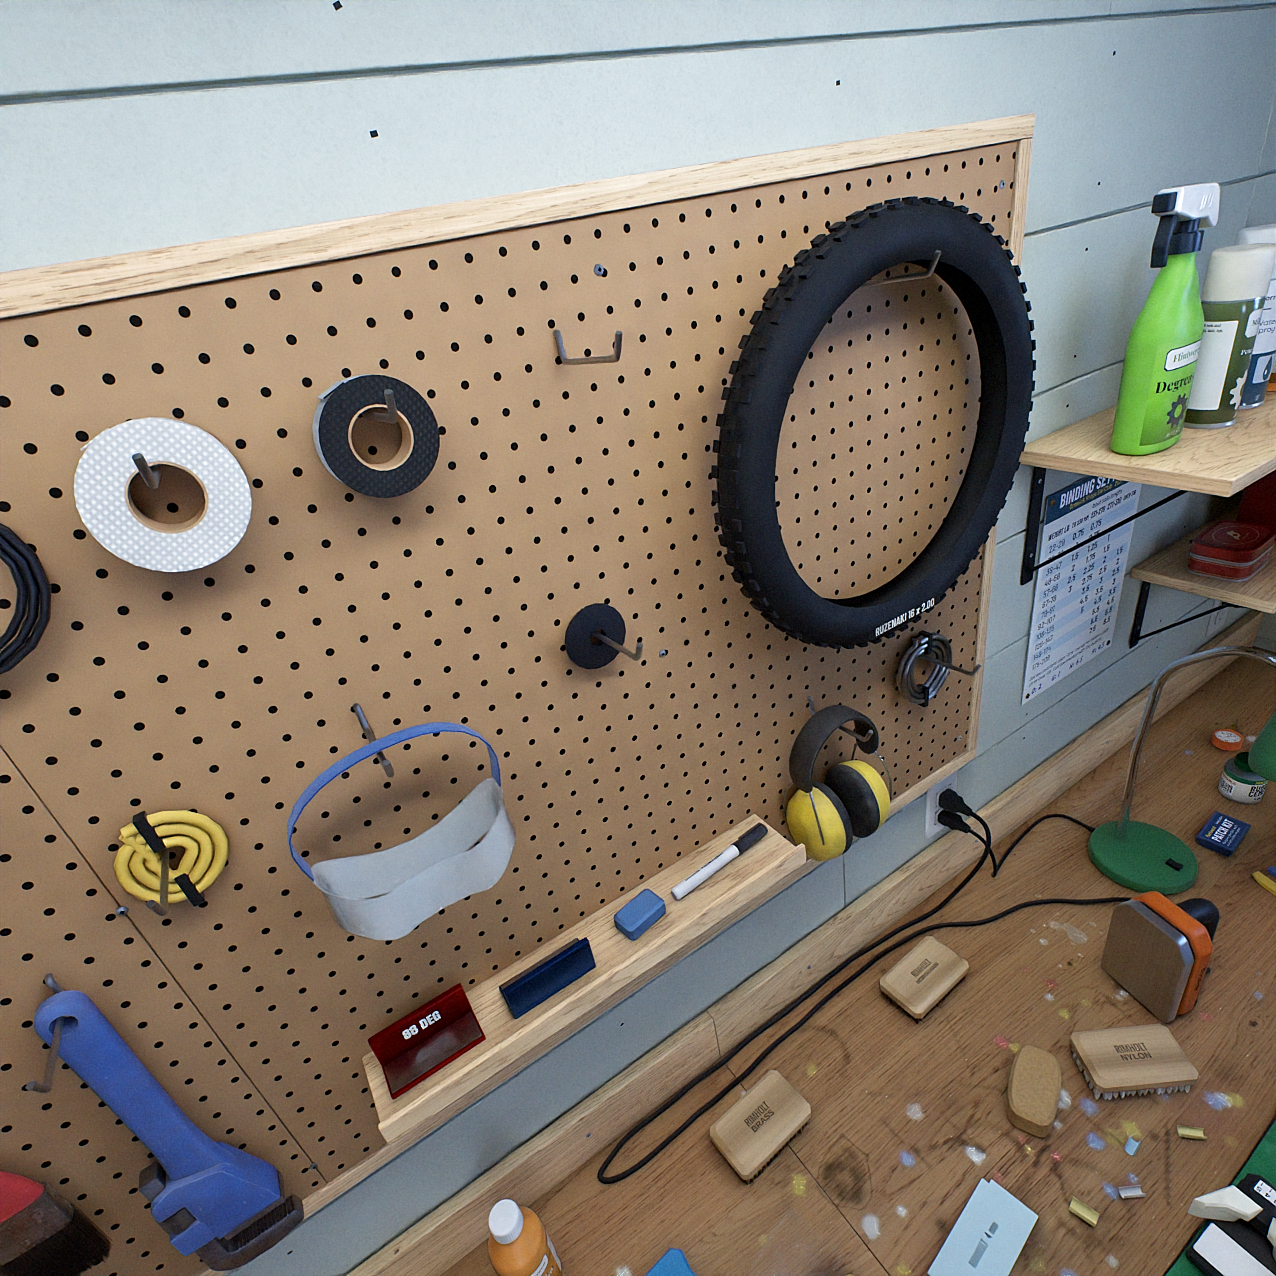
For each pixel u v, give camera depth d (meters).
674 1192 0.884
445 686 0.584
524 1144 0.874
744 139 0.583
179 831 0.494
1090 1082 0.907
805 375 0.669
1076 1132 0.870
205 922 0.545
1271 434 0.820
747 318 0.615
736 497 0.596
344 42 0.427
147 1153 0.586
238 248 0.412
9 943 0.478
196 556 0.427
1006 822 1.247
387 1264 0.792
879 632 0.748
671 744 0.744
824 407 0.695
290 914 0.580
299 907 0.583
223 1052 0.591
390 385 0.454
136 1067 0.527
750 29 0.554
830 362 0.680
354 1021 0.651
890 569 0.835
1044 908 1.136
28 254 0.388
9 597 0.415
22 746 0.443
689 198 0.550
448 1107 0.749
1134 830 1.206
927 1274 0.780
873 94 0.632
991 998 1.027
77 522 0.420
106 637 0.447
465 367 0.506
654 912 0.737
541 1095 0.868
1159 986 0.942
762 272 0.607
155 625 0.459
